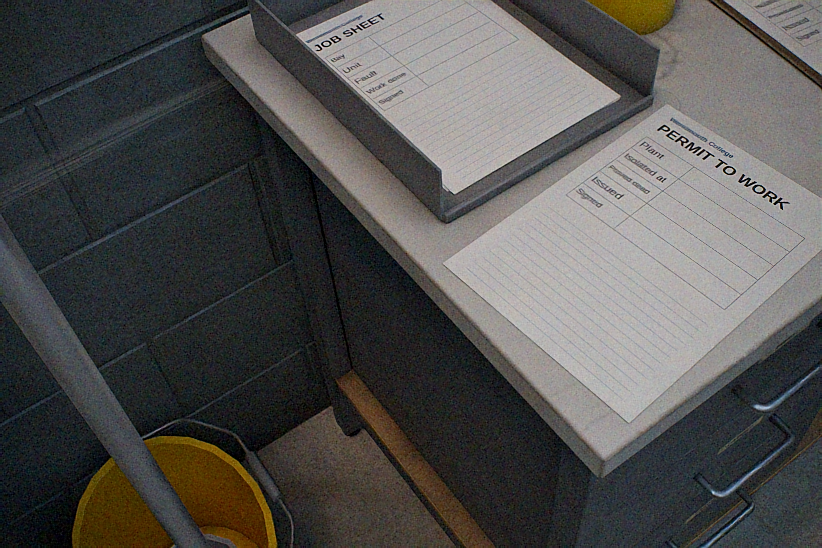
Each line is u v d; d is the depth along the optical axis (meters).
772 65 0.898
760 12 0.946
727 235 0.762
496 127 0.859
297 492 1.614
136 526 1.469
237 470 1.354
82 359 0.472
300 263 1.269
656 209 0.786
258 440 1.649
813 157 0.814
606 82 0.892
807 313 0.716
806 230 0.760
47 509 1.407
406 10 0.988
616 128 0.855
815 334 0.937
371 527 1.563
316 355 1.582
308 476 1.632
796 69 0.892
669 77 0.896
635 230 0.773
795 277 0.731
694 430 0.887
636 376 0.682
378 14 0.987
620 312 0.720
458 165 0.830
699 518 1.222
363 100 0.807
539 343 0.707
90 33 0.933
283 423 1.663
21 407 1.232
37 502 1.380
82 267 1.132
